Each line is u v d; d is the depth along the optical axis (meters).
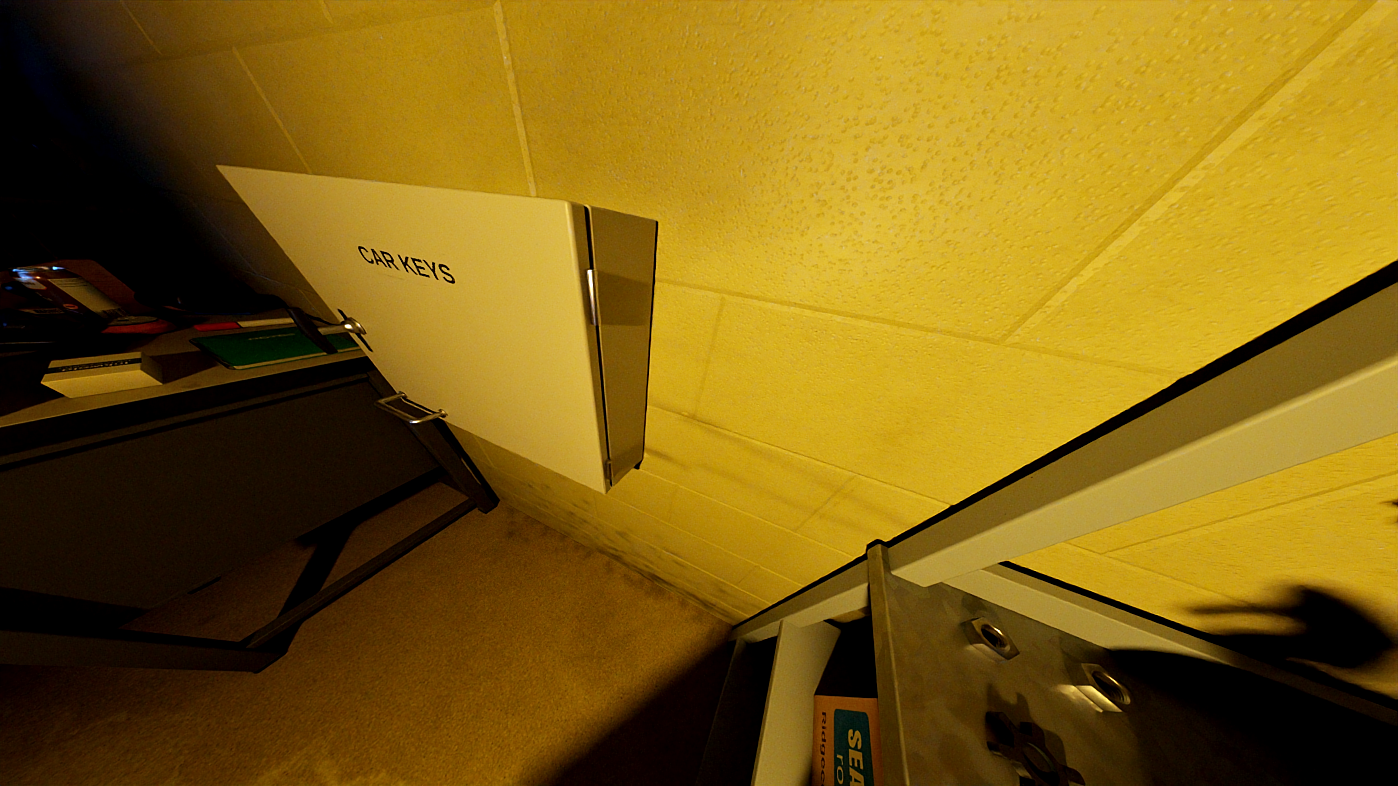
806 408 0.272
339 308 0.369
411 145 0.275
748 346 0.258
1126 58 0.112
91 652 0.442
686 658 0.763
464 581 0.860
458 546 0.947
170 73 0.359
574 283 0.182
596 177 0.223
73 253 0.608
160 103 0.409
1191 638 0.233
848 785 0.304
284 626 0.658
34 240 0.553
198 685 0.624
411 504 1.060
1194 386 0.159
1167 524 0.206
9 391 0.360
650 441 0.420
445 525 1.005
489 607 0.810
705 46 0.157
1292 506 0.173
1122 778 0.192
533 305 0.211
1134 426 0.166
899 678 0.225
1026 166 0.137
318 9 0.232
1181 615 0.244
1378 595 0.181
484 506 1.037
